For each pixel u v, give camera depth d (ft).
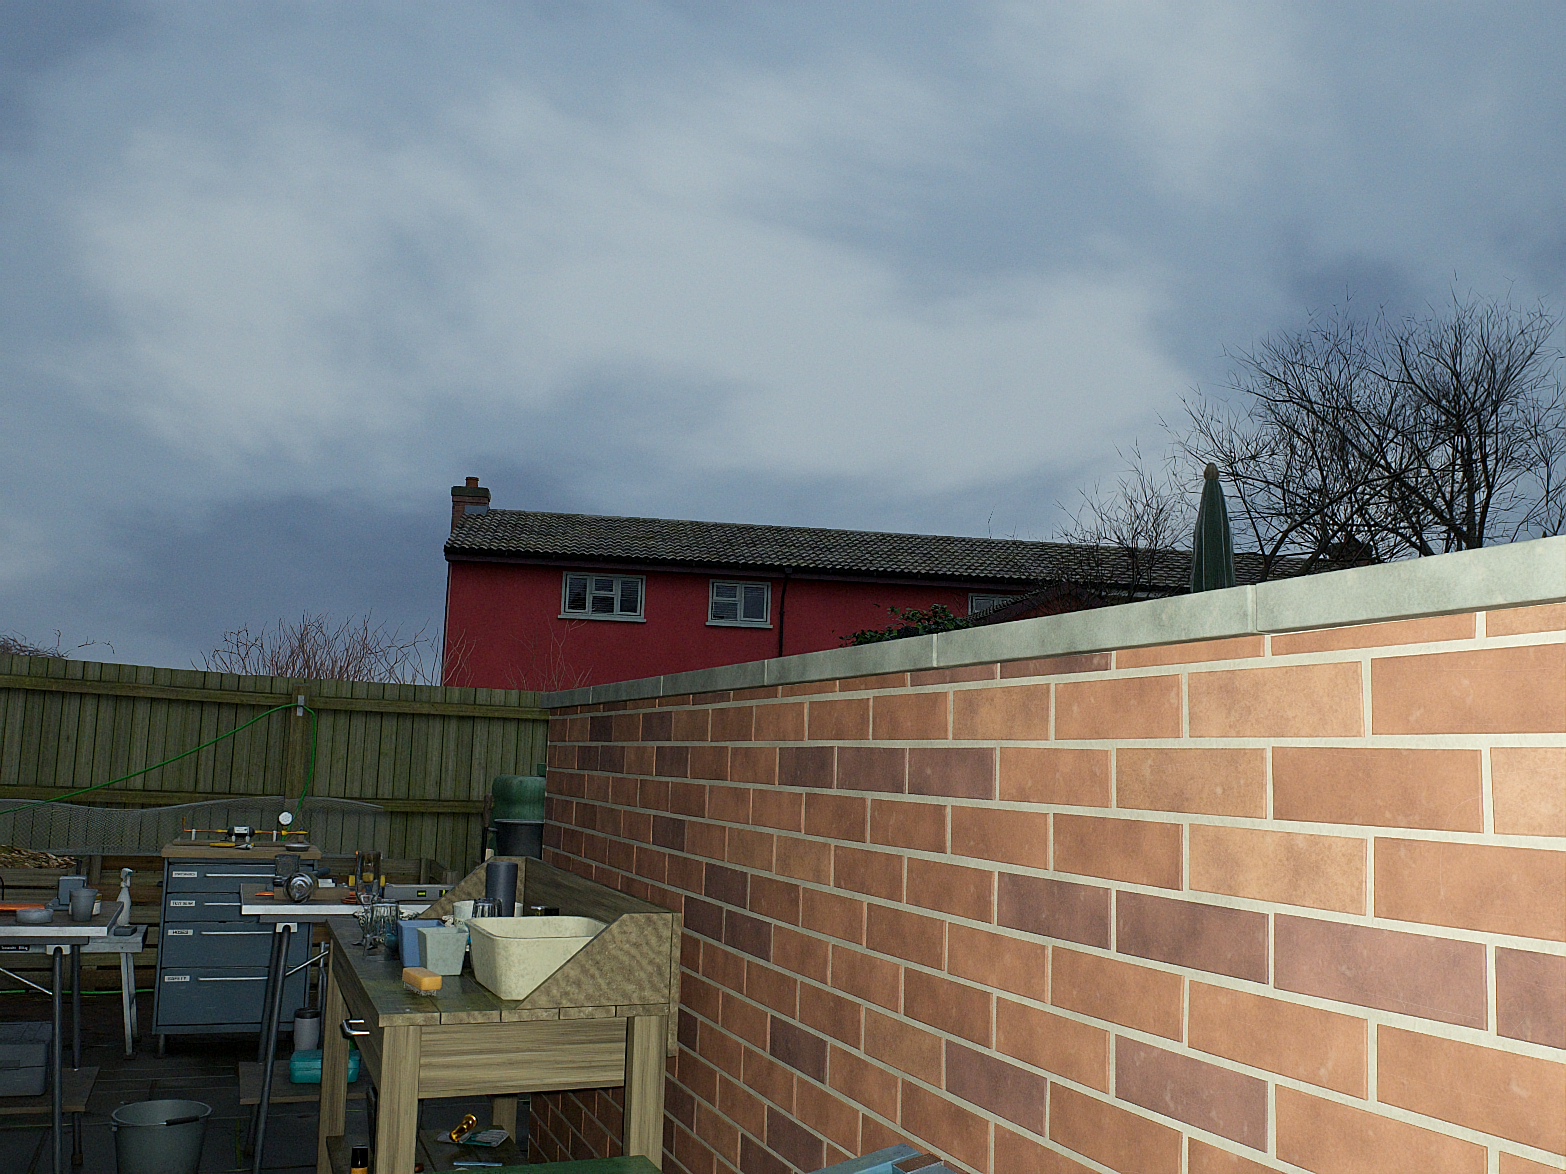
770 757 7.197
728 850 7.661
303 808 25.762
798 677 6.730
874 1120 5.743
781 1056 6.712
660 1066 7.744
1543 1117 2.842
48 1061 11.409
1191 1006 3.949
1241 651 3.892
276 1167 12.562
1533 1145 2.856
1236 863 3.832
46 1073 11.303
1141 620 4.218
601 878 10.107
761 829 7.249
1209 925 3.911
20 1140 12.838
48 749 24.114
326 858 25.420
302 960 17.460
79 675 24.487
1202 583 14.521
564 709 11.663
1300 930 3.574
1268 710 3.771
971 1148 4.999
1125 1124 4.176
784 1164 6.574
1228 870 3.861
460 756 27.332
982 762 5.182
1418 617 3.292
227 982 17.036
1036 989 4.706
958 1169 5.069
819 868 6.495
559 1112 10.750
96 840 24.275
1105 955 4.375
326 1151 10.590
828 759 6.503
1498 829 3.029
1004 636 4.967
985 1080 4.959
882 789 5.948
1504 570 2.987
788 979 6.722
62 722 24.277
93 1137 13.125
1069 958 4.540
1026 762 4.900
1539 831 2.928
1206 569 14.424
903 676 5.853
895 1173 4.592
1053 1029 4.589
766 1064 6.881
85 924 11.147
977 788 5.199
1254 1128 3.663
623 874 9.605
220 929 17.081
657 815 8.951
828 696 6.591
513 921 8.599
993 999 4.975
